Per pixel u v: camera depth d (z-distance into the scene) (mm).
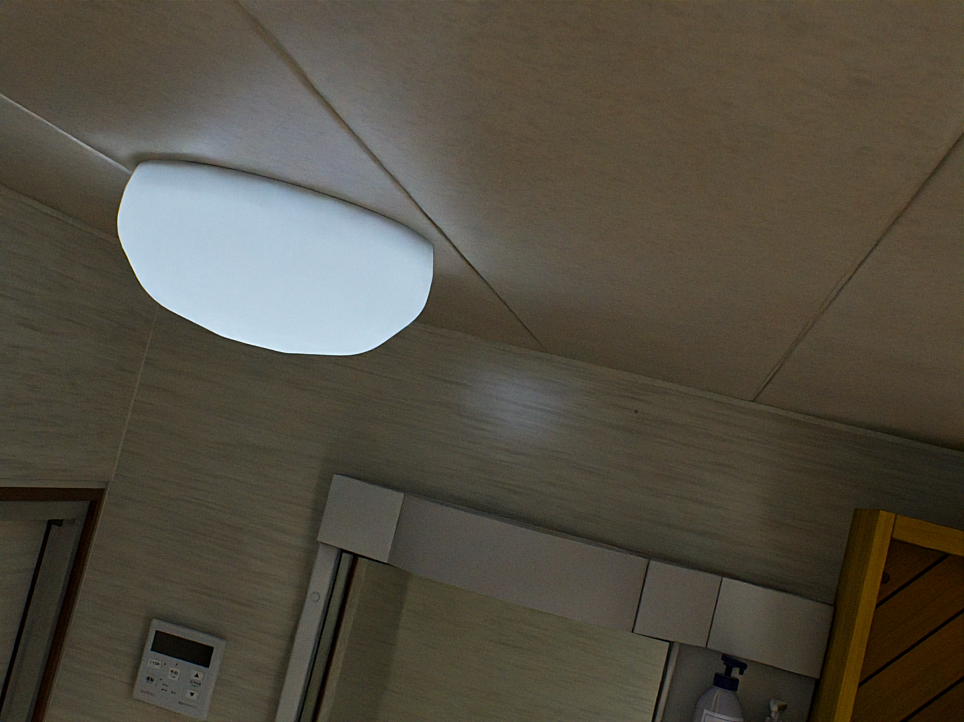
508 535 1650
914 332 891
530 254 977
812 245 701
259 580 1847
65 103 845
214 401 1891
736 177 599
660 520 1765
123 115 835
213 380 1895
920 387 1168
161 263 949
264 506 1859
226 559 1859
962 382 1070
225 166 932
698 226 727
